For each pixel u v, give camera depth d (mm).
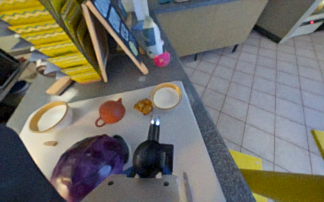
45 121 377
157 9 1078
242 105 1373
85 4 291
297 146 1080
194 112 411
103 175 214
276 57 1875
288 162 1009
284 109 1314
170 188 106
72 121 407
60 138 372
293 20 1811
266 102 1381
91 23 327
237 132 1187
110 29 349
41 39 336
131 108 427
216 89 1540
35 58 358
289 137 1131
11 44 2163
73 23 362
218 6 1238
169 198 92
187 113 402
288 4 1822
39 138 376
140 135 364
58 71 446
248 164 1005
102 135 274
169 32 1323
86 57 431
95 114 419
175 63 583
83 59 421
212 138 354
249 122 1244
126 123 392
